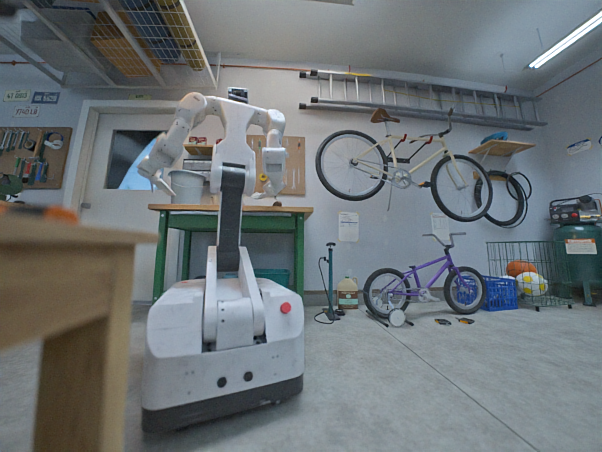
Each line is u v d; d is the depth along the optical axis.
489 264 2.028
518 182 2.190
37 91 2.009
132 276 0.280
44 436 0.216
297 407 0.666
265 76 2.233
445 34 1.906
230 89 1.172
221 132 2.101
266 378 0.634
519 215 2.159
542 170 2.367
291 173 2.071
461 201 2.210
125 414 0.604
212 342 0.674
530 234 2.228
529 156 2.379
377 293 1.981
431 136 1.822
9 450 0.463
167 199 2.057
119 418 0.248
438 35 1.921
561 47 1.619
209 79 2.176
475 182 2.259
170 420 0.519
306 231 2.026
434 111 2.212
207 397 0.560
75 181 1.910
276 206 1.461
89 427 0.221
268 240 1.986
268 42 2.057
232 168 1.011
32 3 1.251
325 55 2.206
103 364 0.232
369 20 1.818
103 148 2.076
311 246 2.009
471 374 0.822
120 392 0.252
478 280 1.636
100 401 0.226
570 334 1.156
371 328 1.368
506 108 2.452
